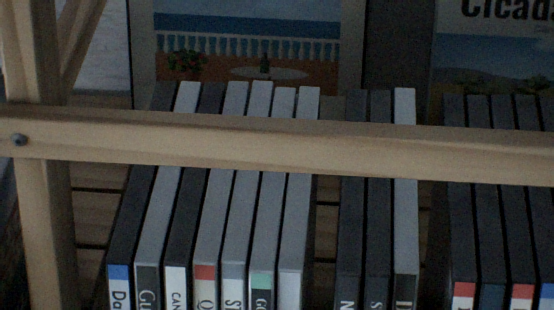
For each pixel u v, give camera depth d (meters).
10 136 0.500
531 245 0.544
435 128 0.495
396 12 0.831
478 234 0.550
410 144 0.489
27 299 0.635
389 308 0.543
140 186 0.573
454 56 0.778
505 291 0.526
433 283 0.626
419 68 0.853
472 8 0.760
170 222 0.556
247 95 0.640
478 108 0.630
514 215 0.560
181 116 0.499
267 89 0.641
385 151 0.492
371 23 0.837
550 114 0.627
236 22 0.776
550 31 0.764
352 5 0.764
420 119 0.854
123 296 0.539
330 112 0.805
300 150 0.494
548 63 0.776
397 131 0.493
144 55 0.793
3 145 0.502
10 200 0.592
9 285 0.599
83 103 0.863
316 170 0.499
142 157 0.501
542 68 0.778
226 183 0.576
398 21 0.835
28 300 0.637
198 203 0.564
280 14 0.770
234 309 0.545
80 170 0.800
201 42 0.785
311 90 0.641
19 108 0.502
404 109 0.629
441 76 0.786
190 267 0.535
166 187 0.573
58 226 0.546
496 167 0.492
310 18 0.770
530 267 0.532
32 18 0.485
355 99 0.635
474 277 0.526
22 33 0.488
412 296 0.535
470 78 0.786
